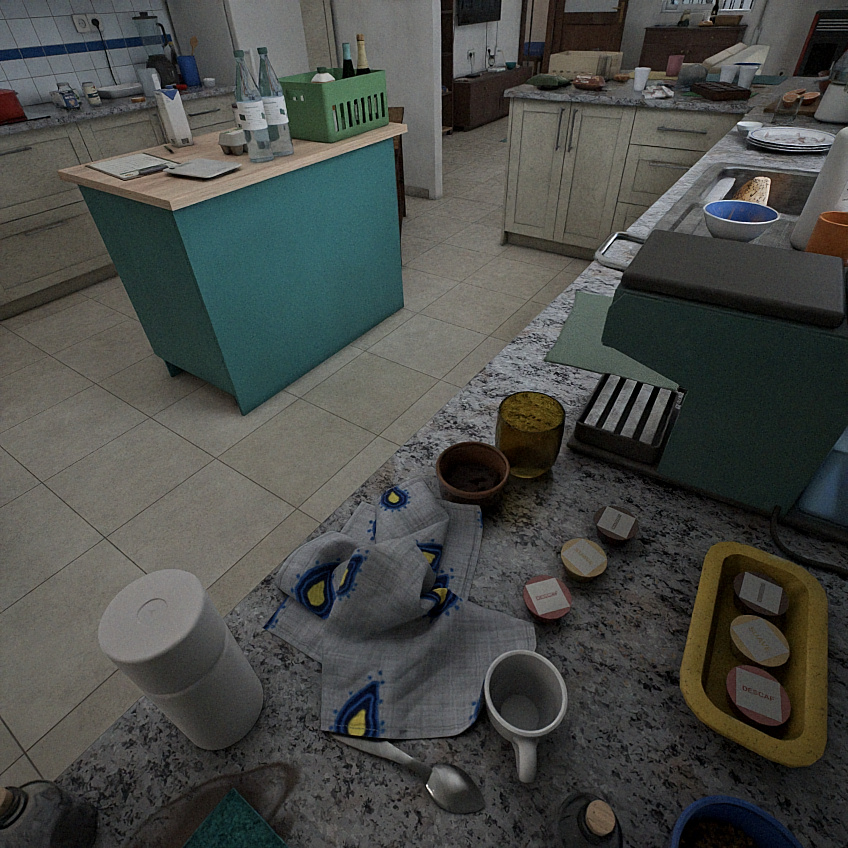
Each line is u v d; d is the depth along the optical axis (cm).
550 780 38.2
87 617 146.8
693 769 38.5
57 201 283.0
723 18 663.8
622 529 52.5
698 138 248.1
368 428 205.7
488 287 297.4
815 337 42.3
